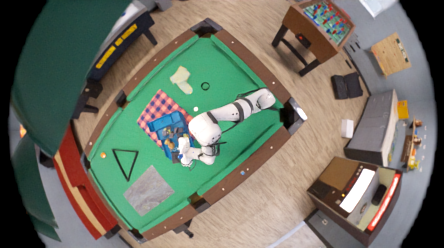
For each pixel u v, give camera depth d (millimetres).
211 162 694
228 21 1798
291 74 1759
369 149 1078
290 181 1701
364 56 1336
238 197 1697
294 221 1669
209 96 983
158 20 1813
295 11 917
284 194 1693
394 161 664
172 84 988
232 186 918
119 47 1196
